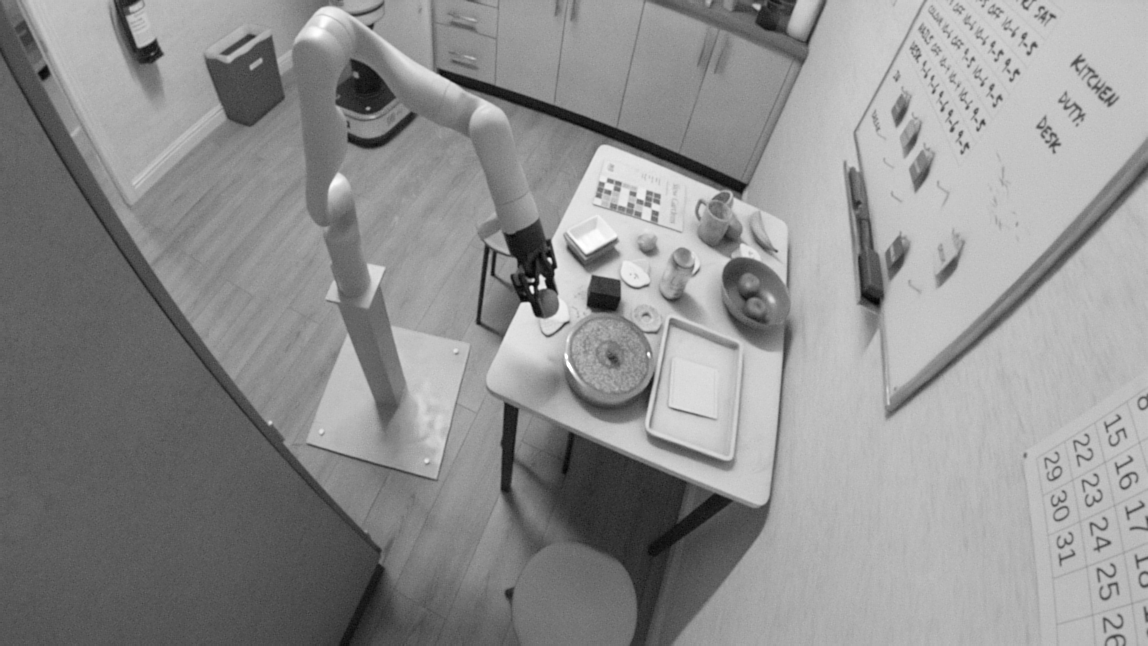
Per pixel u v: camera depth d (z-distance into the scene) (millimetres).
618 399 976
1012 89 485
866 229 857
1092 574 239
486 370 1864
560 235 1263
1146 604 184
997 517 373
